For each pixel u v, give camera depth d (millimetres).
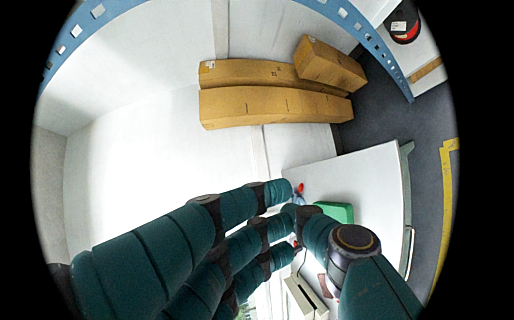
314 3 78
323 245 60
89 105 382
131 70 401
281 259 101
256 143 667
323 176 336
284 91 538
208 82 488
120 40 243
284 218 108
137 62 383
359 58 483
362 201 196
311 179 401
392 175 123
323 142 788
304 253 457
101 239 415
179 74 570
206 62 496
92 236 393
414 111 219
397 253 92
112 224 461
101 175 484
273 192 100
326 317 239
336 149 796
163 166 586
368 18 70
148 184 555
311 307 287
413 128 241
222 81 503
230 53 533
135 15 202
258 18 372
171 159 600
